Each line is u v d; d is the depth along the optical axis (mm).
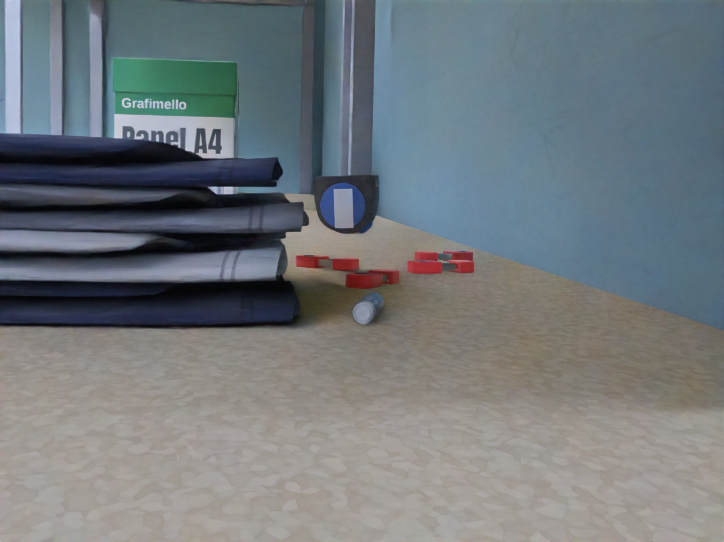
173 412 309
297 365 390
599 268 819
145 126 2097
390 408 321
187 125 2105
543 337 475
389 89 2066
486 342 456
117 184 460
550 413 320
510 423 306
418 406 325
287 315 477
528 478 250
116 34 3823
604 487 244
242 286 537
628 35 764
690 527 217
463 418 311
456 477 249
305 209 2182
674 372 395
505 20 1134
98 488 233
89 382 349
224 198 671
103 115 3842
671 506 231
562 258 915
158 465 253
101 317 469
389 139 2054
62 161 487
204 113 2107
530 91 1028
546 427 302
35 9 3787
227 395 334
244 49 3875
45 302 483
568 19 909
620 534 212
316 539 204
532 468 258
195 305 483
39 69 3805
